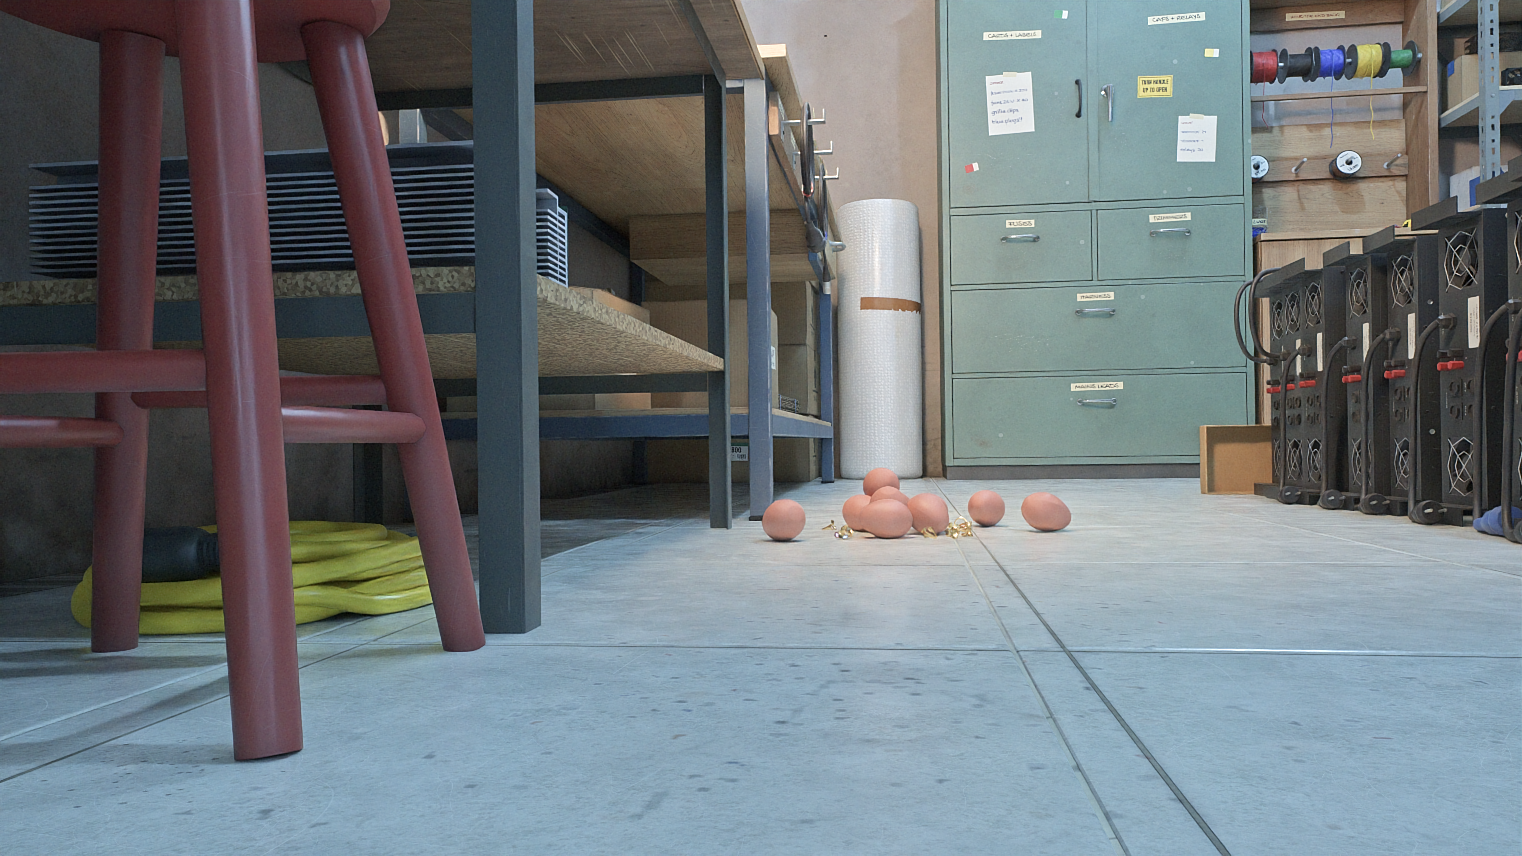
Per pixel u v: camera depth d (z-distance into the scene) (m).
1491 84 3.626
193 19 0.549
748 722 0.551
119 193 0.721
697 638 0.790
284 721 0.501
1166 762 0.474
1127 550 1.368
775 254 3.206
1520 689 0.603
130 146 0.718
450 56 1.720
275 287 0.854
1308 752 0.487
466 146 0.914
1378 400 2.016
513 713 0.577
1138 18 3.763
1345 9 4.112
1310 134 4.128
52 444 0.688
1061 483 3.446
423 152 0.931
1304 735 0.515
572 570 1.232
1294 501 2.227
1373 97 4.127
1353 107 4.136
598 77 1.825
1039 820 0.404
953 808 0.419
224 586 0.510
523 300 0.826
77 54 1.320
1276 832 0.390
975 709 0.571
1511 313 1.548
